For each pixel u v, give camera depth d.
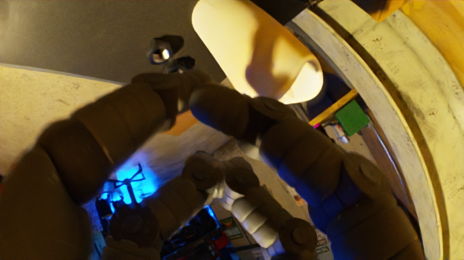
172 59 0.211
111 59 0.157
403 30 0.278
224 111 0.051
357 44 0.404
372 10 0.127
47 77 0.574
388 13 0.119
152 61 0.179
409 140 0.259
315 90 0.143
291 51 0.105
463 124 0.169
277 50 0.107
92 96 0.929
